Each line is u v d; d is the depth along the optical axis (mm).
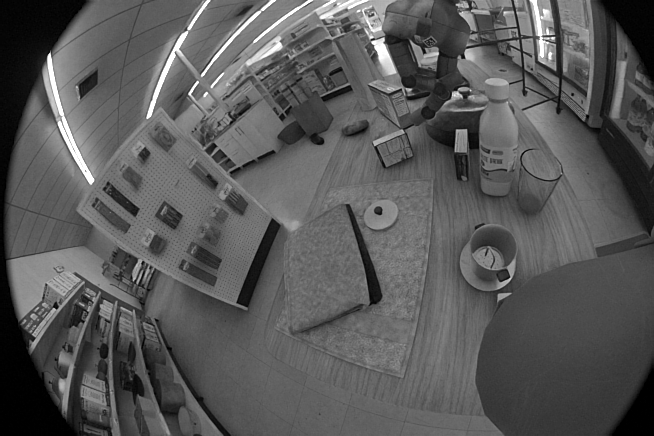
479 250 265
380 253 360
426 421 563
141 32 791
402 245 347
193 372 1325
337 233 392
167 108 4441
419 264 312
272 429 779
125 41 669
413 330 257
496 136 212
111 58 669
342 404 773
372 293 300
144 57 1299
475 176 349
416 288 292
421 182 405
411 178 431
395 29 201
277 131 3186
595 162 627
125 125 2425
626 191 388
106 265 3219
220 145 3243
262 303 1434
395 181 443
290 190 2184
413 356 237
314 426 733
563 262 181
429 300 275
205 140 6596
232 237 1431
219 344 1391
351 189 500
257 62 4178
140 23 641
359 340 285
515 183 293
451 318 243
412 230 354
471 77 578
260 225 1681
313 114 2505
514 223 261
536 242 224
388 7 192
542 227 228
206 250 1167
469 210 320
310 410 805
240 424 851
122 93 1480
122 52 775
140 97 2202
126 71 1159
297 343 332
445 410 168
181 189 1070
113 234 645
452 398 175
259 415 868
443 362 212
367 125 636
